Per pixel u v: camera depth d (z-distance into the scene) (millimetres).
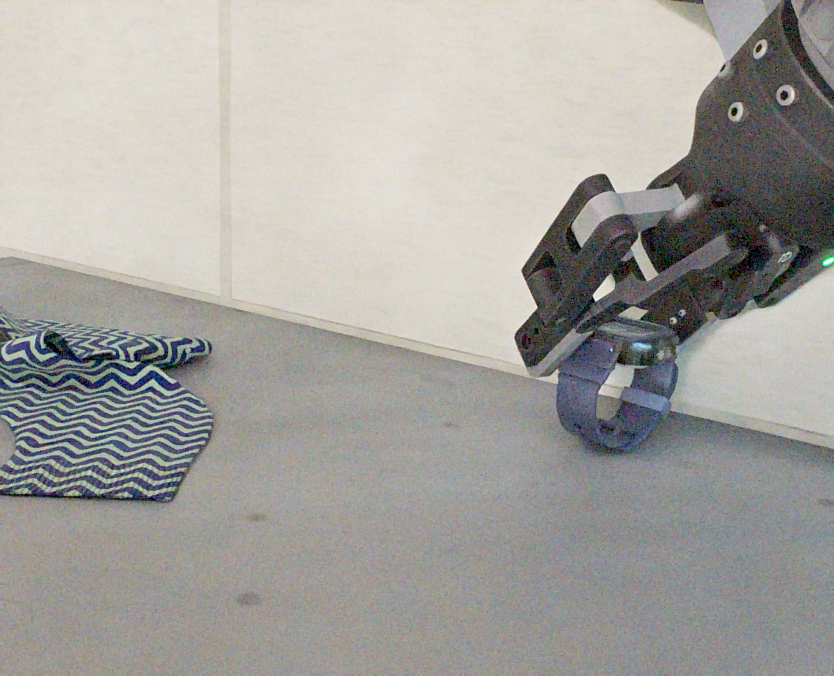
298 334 593
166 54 630
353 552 352
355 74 559
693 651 304
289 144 594
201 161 633
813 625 320
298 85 582
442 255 554
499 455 437
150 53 637
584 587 336
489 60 515
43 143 708
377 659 293
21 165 726
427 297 565
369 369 538
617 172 491
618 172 491
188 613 312
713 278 410
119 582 327
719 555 361
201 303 648
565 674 290
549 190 512
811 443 469
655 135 478
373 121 560
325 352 563
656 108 475
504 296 539
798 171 327
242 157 615
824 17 299
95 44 661
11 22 700
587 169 499
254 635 302
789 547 369
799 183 330
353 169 573
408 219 561
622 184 491
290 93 586
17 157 726
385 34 544
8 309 616
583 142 497
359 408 483
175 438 434
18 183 732
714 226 367
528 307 532
